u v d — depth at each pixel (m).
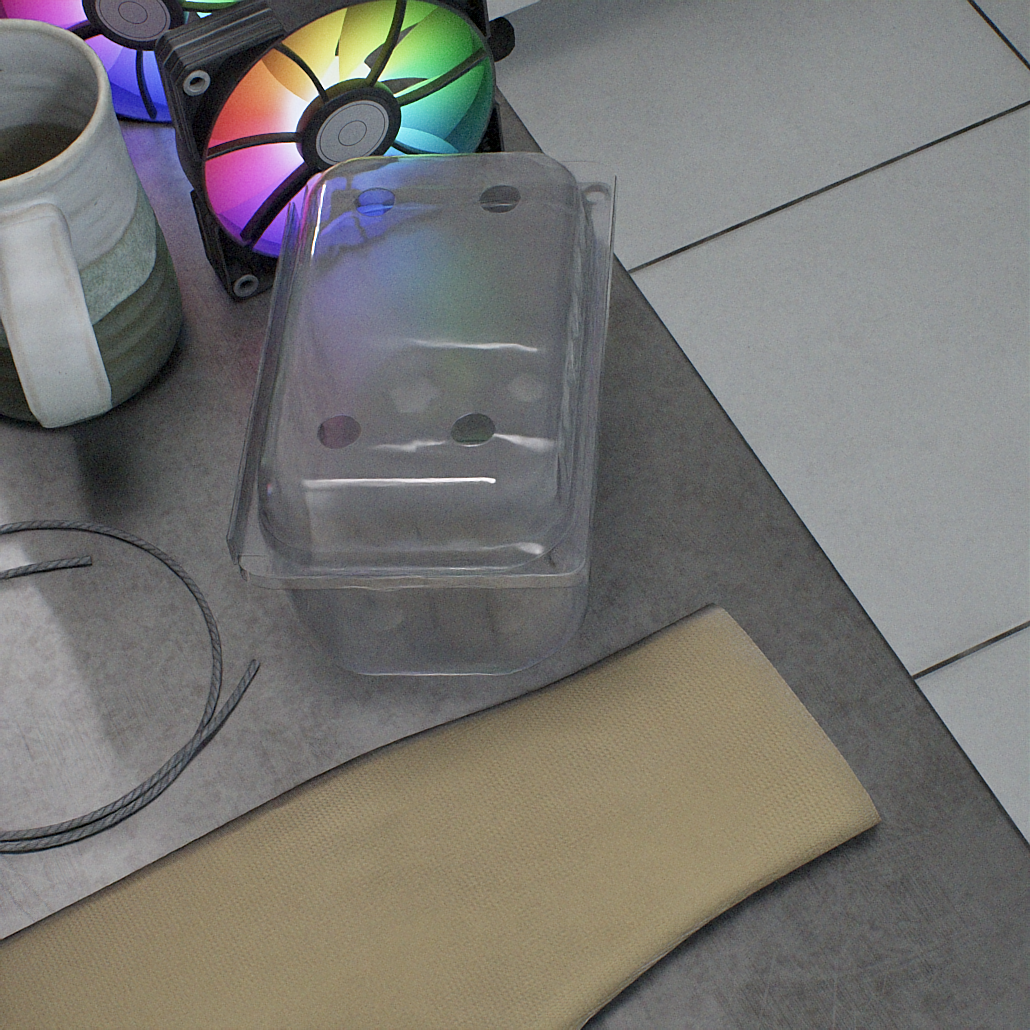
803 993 0.826
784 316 2.144
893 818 0.860
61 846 0.879
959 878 0.845
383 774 0.872
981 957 0.828
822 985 0.827
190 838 0.877
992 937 0.832
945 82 2.284
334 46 0.973
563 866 0.843
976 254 2.166
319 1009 0.822
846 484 2.039
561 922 0.832
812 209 2.210
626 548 0.932
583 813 0.853
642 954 0.828
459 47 0.997
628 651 0.896
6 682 0.920
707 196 2.228
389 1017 0.818
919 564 1.990
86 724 0.907
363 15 0.954
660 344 0.986
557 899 0.837
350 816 0.862
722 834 0.845
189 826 0.880
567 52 2.344
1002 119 2.253
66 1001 0.825
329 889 0.846
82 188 0.908
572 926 0.831
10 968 0.836
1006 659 1.934
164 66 0.930
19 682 0.919
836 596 0.913
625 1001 0.829
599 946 0.827
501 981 0.822
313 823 0.862
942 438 2.058
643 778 0.859
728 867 0.840
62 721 0.908
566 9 2.376
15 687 0.918
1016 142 2.236
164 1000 0.825
